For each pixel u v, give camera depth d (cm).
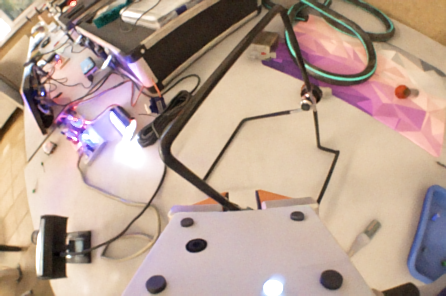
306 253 5.0
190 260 5.4
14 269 95.5
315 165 20.8
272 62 28.9
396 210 16.2
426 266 12.5
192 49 30.3
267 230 6.6
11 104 176.8
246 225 7.1
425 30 27.8
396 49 25.3
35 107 29.5
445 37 24.8
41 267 15.2
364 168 19.2
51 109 38.5
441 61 22.4
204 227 7.3
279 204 9.3
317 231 6.0
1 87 167.9
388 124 20.3
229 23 32.3
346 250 16.1
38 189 29.2
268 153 22.7
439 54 23.1
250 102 26.5
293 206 8.9
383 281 13.6
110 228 22.7
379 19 29.8
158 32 23.7
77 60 49.8
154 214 22.3
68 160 30.2
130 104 32.2
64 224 19.8
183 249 6.0
